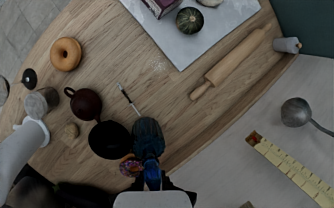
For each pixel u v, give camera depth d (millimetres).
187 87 430
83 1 264
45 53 275
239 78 471
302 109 238
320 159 196
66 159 394
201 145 454
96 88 356
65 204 454
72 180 427
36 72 281
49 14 787
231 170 339
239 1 357
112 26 314
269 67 495
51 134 352
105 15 298
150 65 378
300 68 407
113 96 378
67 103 342
